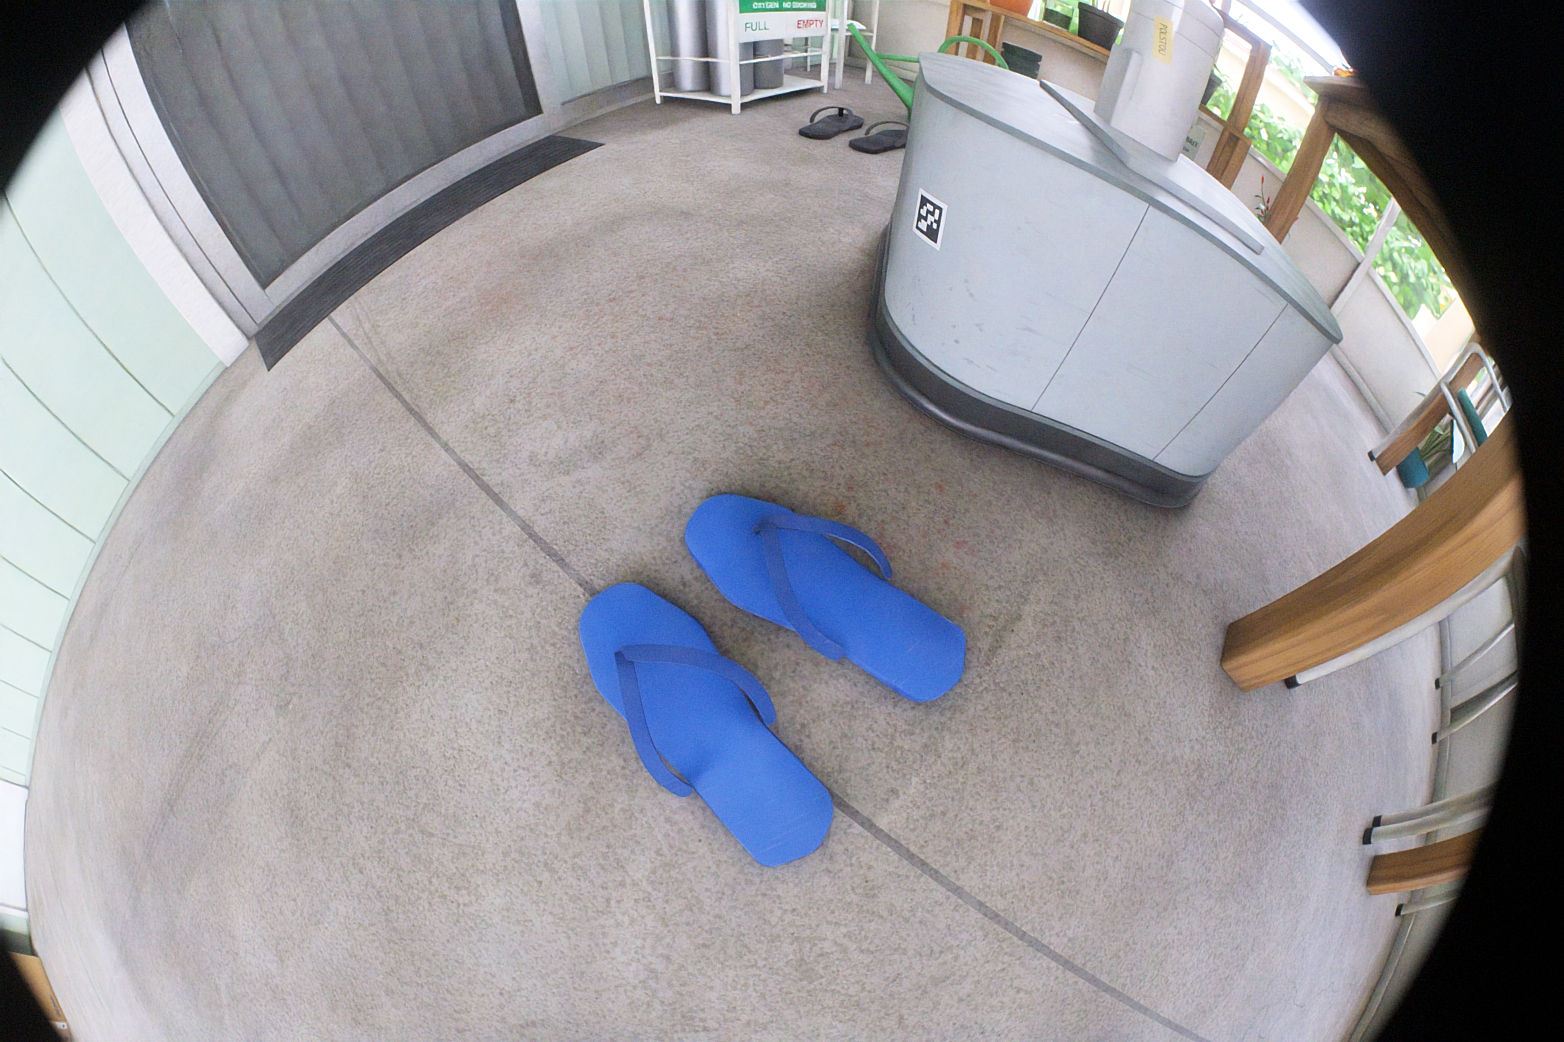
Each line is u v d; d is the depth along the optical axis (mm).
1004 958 265
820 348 502
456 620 397
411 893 302
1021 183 221
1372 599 140
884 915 293
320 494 465
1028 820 310
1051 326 301
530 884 311
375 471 470
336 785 337
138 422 488
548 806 335
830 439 453
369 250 706
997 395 387
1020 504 419
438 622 397
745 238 601
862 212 634
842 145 771
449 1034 249
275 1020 217
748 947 289
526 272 599
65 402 284
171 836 291
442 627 395
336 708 366
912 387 445
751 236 603
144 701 361
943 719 349
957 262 313
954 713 350
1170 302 225
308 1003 238
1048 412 378
